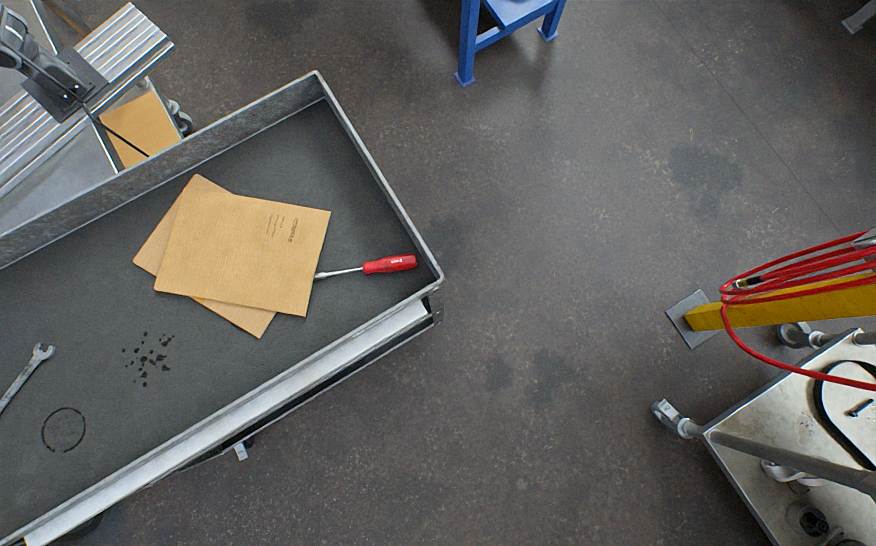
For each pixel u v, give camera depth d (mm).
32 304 767
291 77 1840
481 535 1515
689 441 1574
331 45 1869
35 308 766
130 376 745
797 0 1912
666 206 1737
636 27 1887
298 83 774
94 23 1886
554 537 1515
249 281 766
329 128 830
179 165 793
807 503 1237
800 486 1266
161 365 748
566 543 1511
